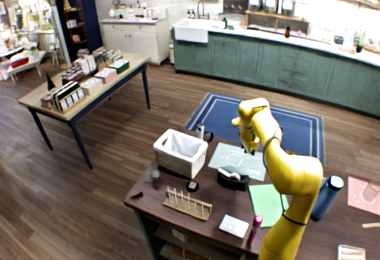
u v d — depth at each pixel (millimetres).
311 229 932
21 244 1764
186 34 3530
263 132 624
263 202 1054
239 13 3534
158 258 1674
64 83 2226
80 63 2251
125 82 2639
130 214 2058
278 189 497
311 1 2945
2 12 5290
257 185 1132
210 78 3963
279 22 3355
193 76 4055
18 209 2058
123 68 2509
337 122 2966
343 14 2806
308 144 2656
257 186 1127
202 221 1009
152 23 3860
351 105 3044
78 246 1800
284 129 2884
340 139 2699
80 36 4533
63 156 2652
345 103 3075
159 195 1124
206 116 3142
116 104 3468
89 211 2078
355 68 2712
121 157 2618
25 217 1992
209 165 1258
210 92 3620
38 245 1776
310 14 3053
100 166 2520
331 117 3057
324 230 920
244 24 3515
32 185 2308
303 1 2818
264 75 3445
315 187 476
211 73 3826
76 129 2118
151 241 1452
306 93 3293
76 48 4541
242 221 984
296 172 464
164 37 4241
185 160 1108
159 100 3495
